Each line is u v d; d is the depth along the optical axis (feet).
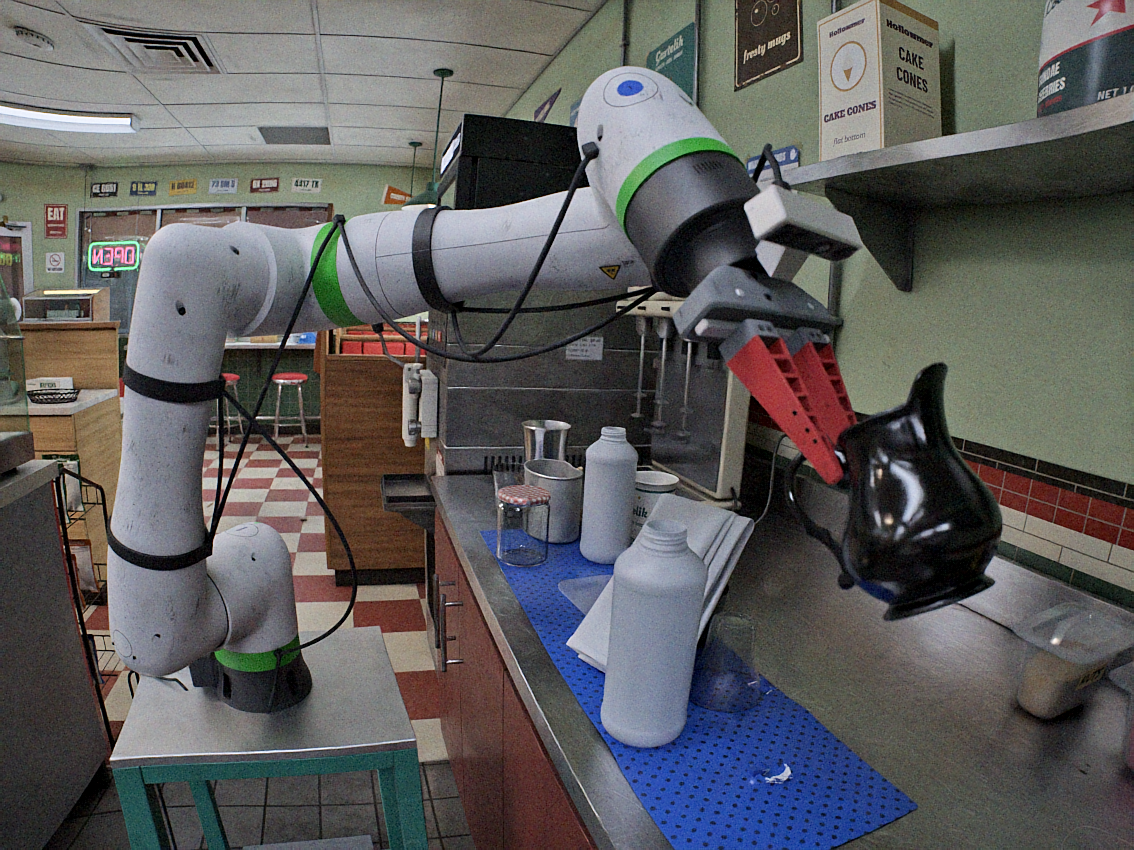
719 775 1.722
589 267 1.927
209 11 7.312
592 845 1.698
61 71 8.978
